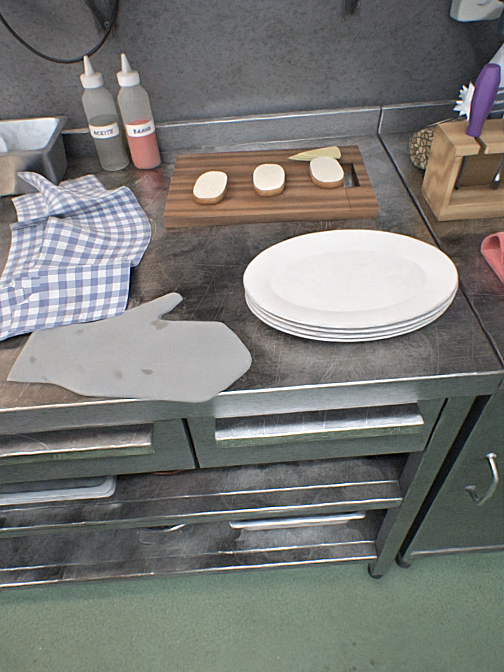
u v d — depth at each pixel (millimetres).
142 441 633
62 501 928
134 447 632
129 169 1004
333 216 831
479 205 797
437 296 630
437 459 778
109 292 716
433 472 812
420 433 713
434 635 1165
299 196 858
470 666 1119
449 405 662
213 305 703
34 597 1273
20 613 1249
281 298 655
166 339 651
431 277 666
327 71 990
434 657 1135
